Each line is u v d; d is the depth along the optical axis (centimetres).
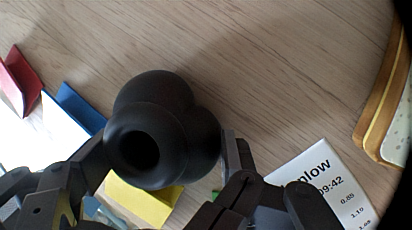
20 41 19.4
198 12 13.8
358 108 11.9
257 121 14.0
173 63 15.0
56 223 5.6
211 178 15.7
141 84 11.5
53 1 17.3
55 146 20.4
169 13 14.4
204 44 14.1
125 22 15.5
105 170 11.3
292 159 13.6
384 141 9.3
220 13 13.4
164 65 15.2
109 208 144.0
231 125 14.5
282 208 6.5
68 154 20.0
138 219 18.8
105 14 15.9
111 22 15.9
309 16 11.9
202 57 14.3
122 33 15.8
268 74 13.2
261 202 6.9
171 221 17.7
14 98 19.4
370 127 10.6
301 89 12.8
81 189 9.3
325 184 13.2
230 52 13.7
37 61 19.1
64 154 20.1
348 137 12.3
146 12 14.9
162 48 15.0
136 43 15.6
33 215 5.5
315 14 11.7
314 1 11.6
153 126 9.1
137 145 12.2
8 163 176.0
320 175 13.2
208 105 14.8
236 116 14.3
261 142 14.1
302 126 13.1
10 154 171.8
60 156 20.4
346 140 12.4
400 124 8.8
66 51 17.7
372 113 10.7
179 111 11.1
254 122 14.0
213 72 14.2
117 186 16.7
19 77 19.7
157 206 15.3
